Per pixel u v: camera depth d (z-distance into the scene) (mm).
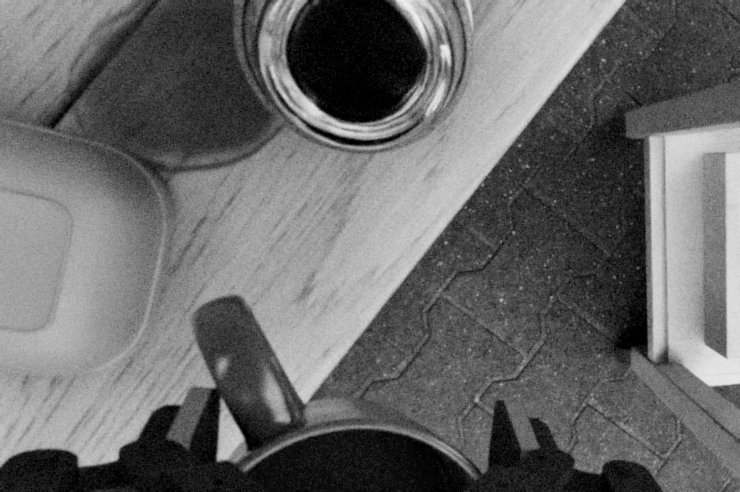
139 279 373
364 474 318
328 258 416
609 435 1456
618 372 1447
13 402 389
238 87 395
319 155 409
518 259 1378
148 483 183
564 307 1409
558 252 1393
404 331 1345
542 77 431
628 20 1375
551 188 1377
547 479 216
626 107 1391
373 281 423
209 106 393
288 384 297
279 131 403
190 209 397
